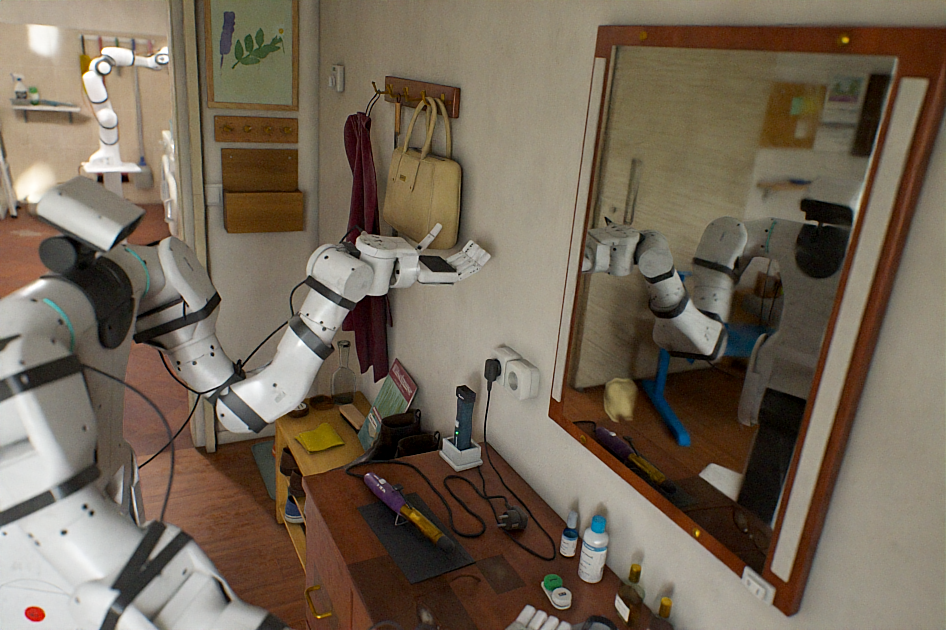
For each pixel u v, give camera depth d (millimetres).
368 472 1530
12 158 6361
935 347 755
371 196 1998
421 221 1660
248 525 2500
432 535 1267
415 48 1872
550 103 1346
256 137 2635
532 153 1416
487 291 1634
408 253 1350
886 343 803
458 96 1664
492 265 1602
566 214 1331
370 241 1328
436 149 1811
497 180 1549
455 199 1657
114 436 1084
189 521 2495
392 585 1213
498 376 1537
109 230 907
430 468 1564
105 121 4799
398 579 1228
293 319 1274
